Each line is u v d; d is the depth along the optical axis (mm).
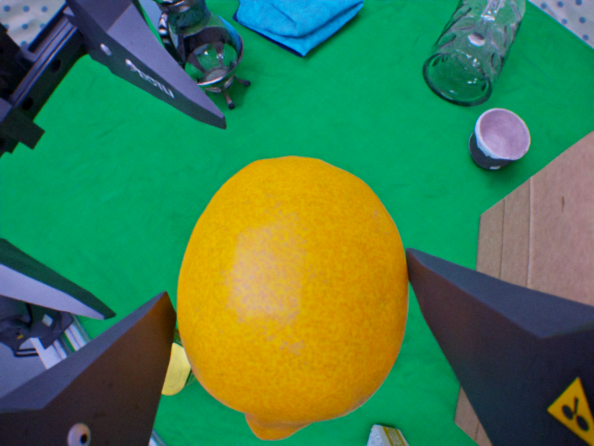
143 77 131
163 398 424
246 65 547
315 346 80
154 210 496
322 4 496
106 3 109
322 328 80
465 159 468
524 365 53
